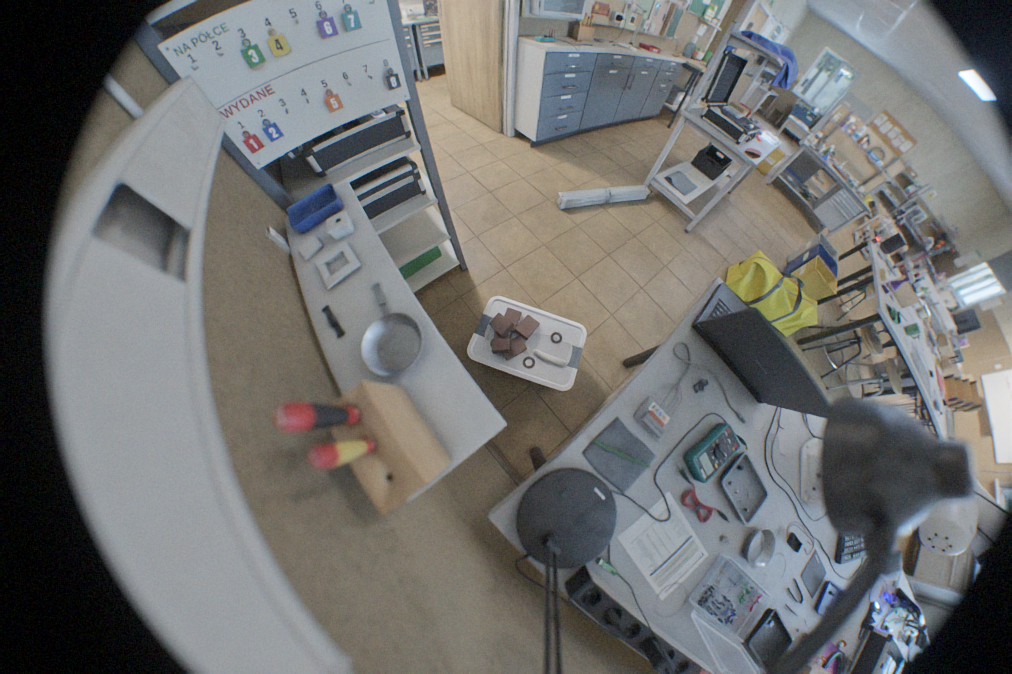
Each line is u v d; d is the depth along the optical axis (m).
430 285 1.293
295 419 0.130
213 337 0.145
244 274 0.230
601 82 1.611
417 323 0.344
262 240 0.309
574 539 0.338
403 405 0.287
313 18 0.200
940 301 1.199
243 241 0.251
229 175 0.254
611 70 1.541
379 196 0.697
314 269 0.378
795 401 0.369
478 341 0.957
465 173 1.684
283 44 0.195
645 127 2.465
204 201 0.139
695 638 0.274
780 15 2.014
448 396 0.337
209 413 0.084
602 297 1.411
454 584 0.223
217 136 0.180
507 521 0.357
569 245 1.526
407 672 0.088
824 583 0.310
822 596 0.286
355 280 0.383
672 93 2.308
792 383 0.351
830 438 0.108
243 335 0.188
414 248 0.998
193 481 0.055
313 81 0.291
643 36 1.635
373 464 0.199
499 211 1.564
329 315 0.343
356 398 0.220
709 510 0.388
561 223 1.592
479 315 1.266
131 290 0.053
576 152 1.976
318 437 0.223
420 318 0.375
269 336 0.234
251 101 0.231
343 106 0.365
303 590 0.089
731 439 0.428
